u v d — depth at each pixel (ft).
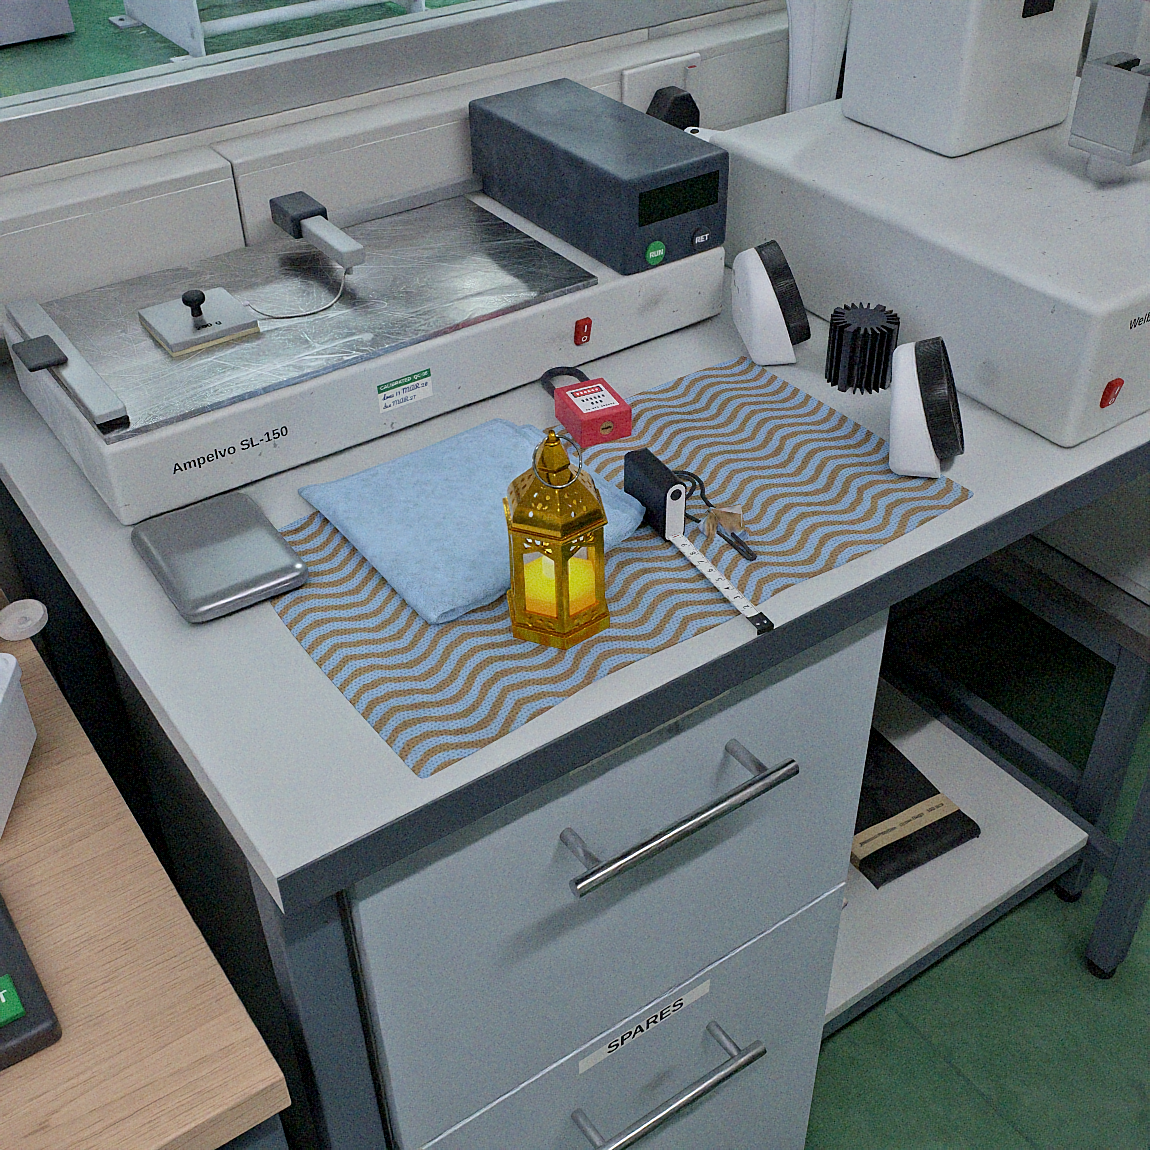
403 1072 2.757
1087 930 5.592
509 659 2.528
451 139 3.725
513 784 2.357
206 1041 2.463
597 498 2.431
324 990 2.500
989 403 3.183
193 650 2.570
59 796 2.948
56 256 3.261
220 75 3.440
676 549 2.788
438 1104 2.898
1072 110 3.762
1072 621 5.096
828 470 3.008
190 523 2.812
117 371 2.961
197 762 2.352
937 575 2.836
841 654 2.925
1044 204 3.256
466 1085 2.925
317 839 2.194
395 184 3.695
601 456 3.068
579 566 2.594
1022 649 6.981
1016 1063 5.119
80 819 2.895
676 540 2.788
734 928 3.278
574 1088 3.216
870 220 3.284
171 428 2.812
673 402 3.253
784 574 2.715
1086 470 2.997
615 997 3.110
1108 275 2.947
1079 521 5.050
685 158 3.269
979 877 4.972
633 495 2.858
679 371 3.378
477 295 3.220
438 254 3.406
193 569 2.679
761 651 2.597
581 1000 3.027
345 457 3.094
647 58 3.988
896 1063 5.128
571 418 3.099
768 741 2.932
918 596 6.416
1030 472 2.993
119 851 2.822
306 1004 2.490
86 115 3.300
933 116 3.469
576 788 2.608
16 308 3.125
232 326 3.055
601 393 3.136
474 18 3.775
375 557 2.723
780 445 3.091
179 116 3.432
